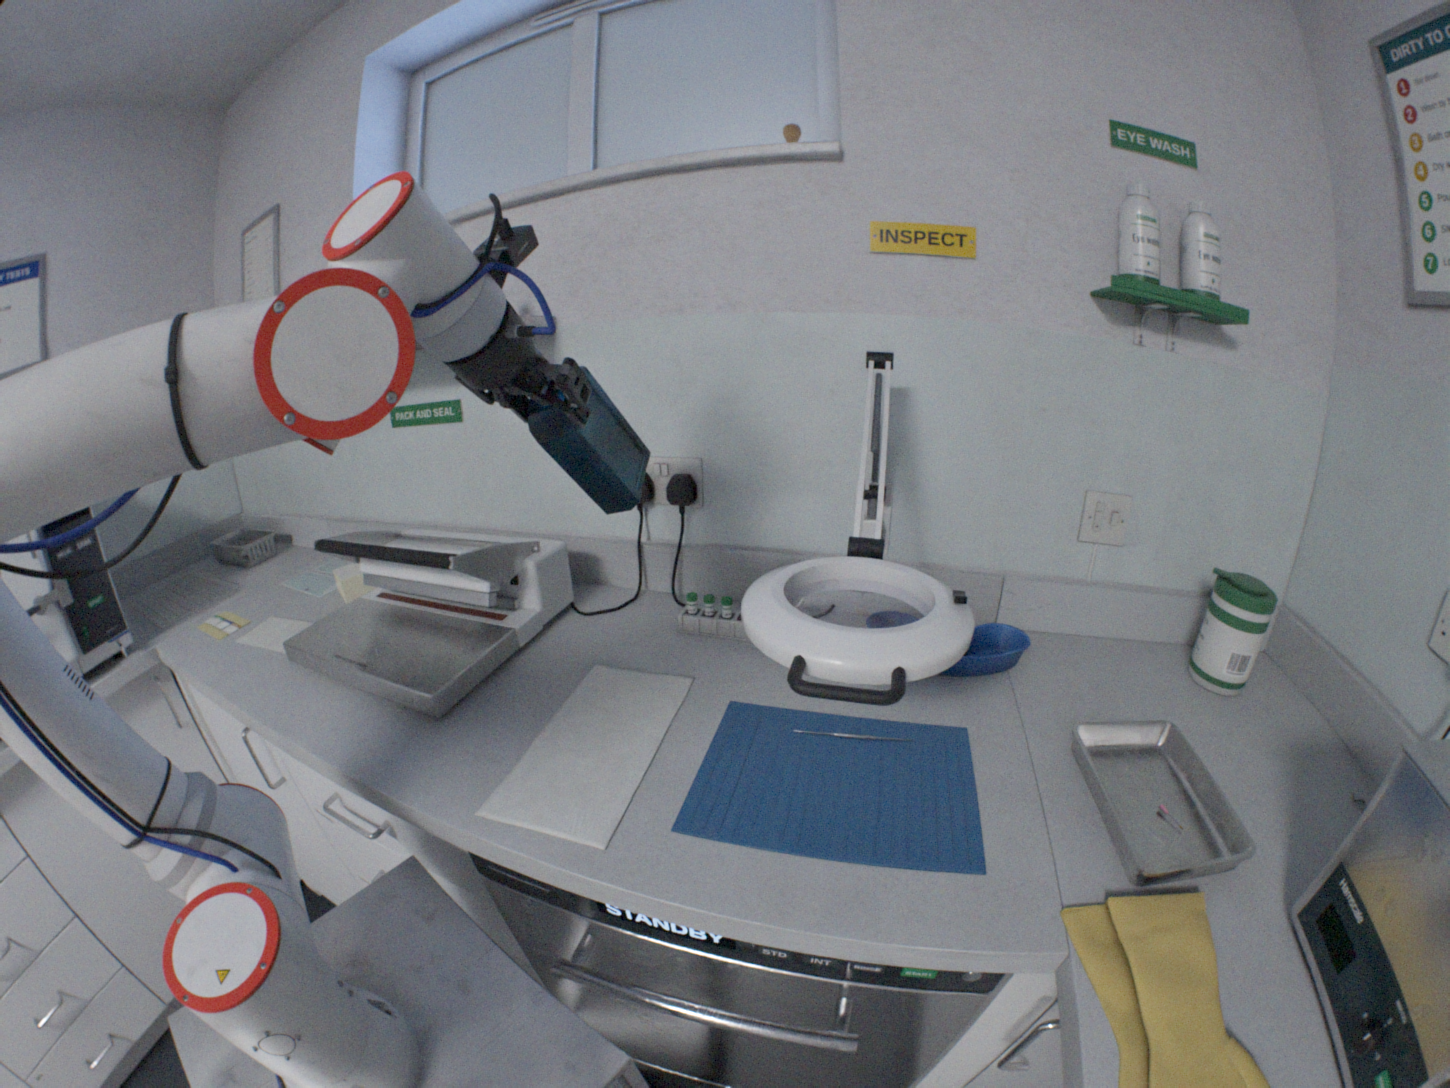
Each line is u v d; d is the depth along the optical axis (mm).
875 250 691
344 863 796
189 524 1159
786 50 717
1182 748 490
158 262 818
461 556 656
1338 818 343
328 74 712
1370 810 207
